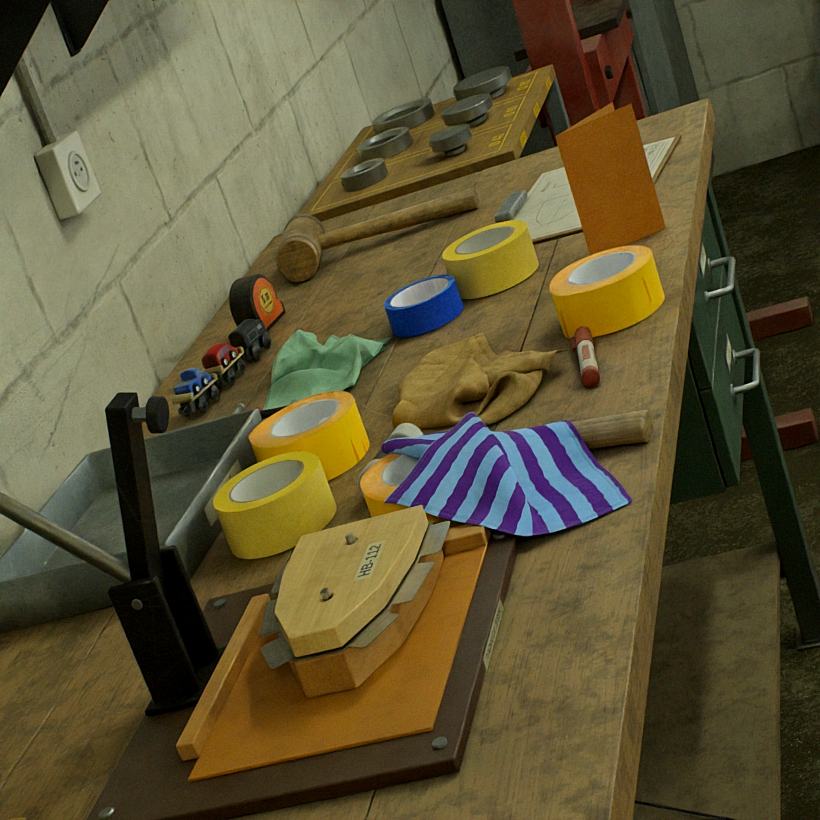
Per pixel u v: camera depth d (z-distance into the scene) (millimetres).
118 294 2325
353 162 3139
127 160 2443
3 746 1530
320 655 1347
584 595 1387
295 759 1297
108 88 2436
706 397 2244
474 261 2147
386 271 2430
